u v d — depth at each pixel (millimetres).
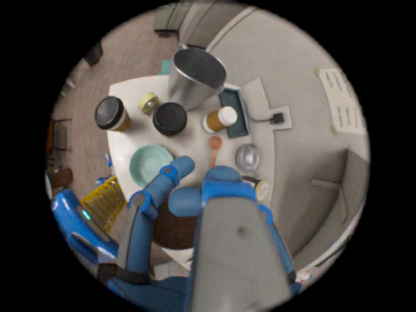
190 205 50
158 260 1033
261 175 397
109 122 88
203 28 410
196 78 197
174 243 218
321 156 150
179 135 250
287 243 257
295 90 161
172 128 142
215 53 359
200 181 298
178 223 261
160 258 1057
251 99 327
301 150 218
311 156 186
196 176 289
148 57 637
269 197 370
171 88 150
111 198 434
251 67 252
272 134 302
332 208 89
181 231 259
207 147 296
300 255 123
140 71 671
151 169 219
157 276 675
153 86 189
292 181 267
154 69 759
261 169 391
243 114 332
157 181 61
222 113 188
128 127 164
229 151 341
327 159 130
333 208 82
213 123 226
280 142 289
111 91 125
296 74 123
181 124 148
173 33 584
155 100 180
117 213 391
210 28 414
